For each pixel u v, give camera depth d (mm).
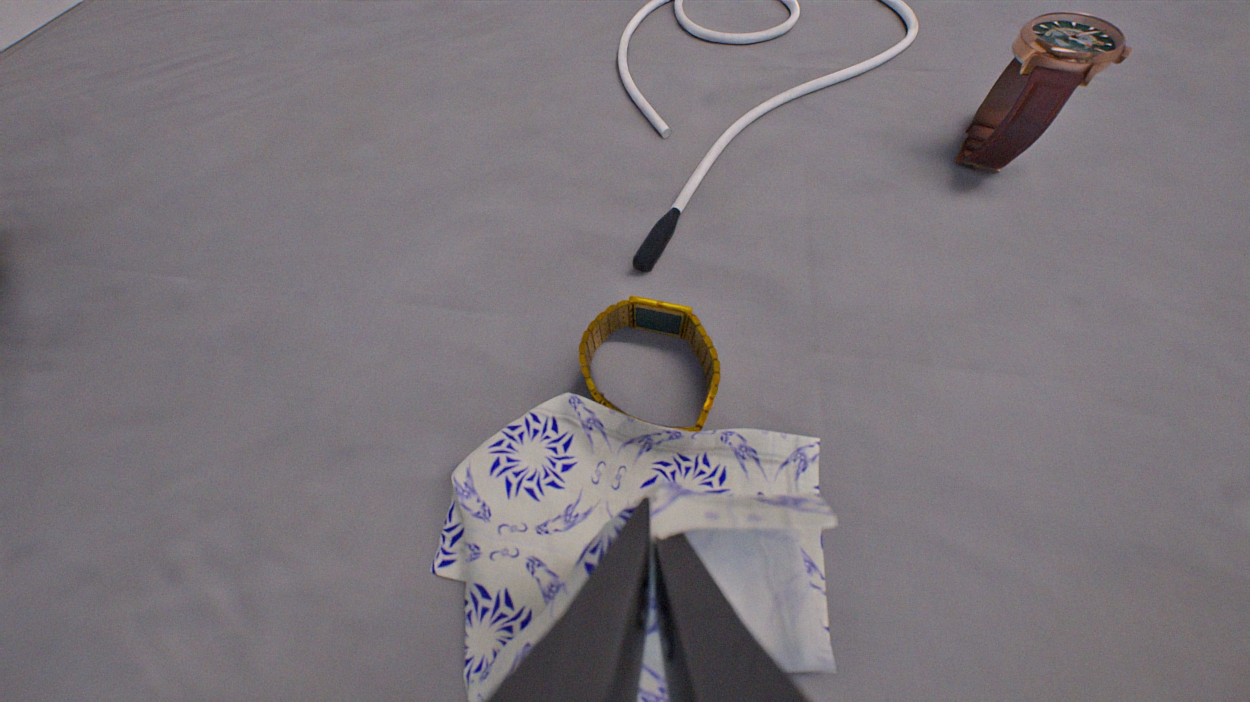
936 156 251
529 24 352
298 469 178
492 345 203
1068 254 212
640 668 77
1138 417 171
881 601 146
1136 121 256
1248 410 171
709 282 215
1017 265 210
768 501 89
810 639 123
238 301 224
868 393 182
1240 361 181
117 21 389
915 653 138
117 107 320
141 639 151
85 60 357
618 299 212
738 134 270
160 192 270
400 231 243
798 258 219
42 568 165
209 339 213
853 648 140
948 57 298
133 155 290
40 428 194
